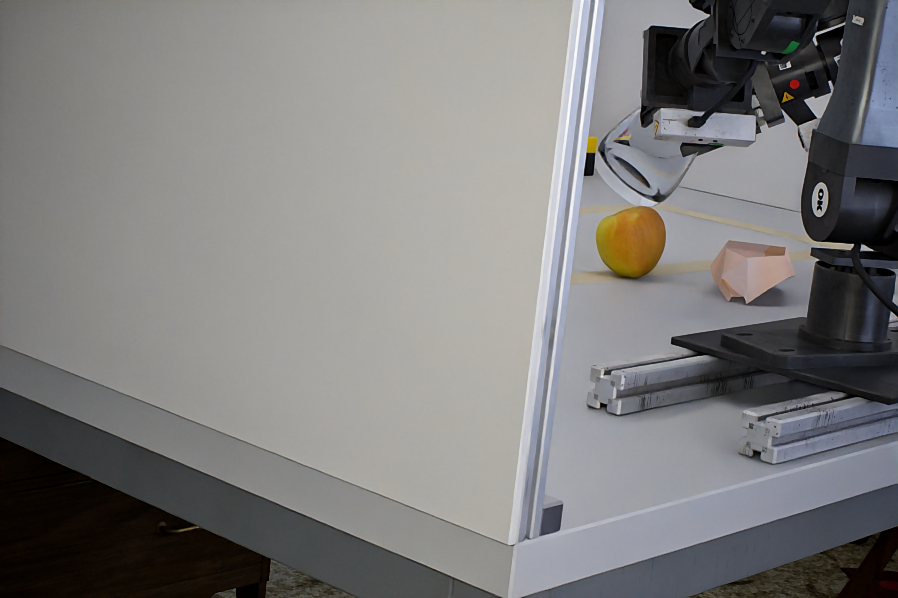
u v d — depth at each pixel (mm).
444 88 997
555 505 1016
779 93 1830
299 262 1084
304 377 1088
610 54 2643
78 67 1212
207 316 1143
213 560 3111
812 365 1340
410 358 1029
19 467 2771
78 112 1215
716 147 1903
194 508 1190
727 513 1151
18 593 2820
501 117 972
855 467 1264
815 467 1222
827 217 1379
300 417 1093
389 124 1027
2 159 1277
